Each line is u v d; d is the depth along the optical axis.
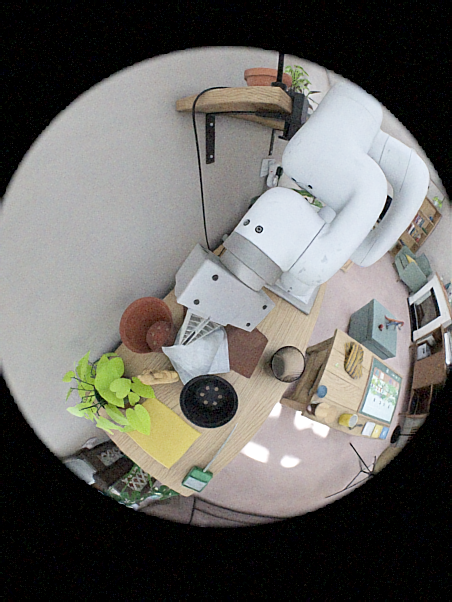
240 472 0.541
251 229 0.139
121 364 0.234
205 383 0.311
